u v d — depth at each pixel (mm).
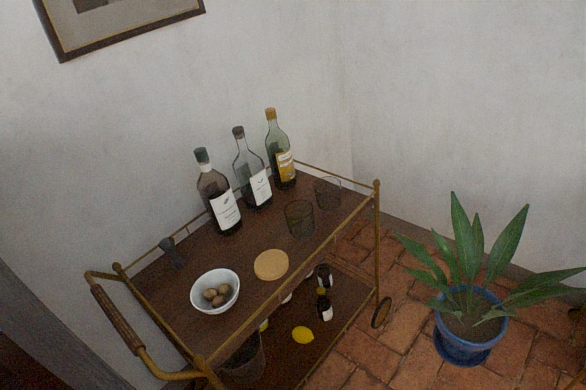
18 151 653
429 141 1380
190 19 862
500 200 1299
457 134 1277
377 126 1520
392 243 1761
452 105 1228
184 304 802
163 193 968
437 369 1215
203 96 970
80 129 742
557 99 969
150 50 810
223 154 1093
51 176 721
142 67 809
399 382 1201
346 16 1319
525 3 889
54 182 730
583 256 1163
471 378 1162
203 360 616
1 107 603
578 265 1195
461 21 1044
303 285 1372
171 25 829
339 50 1387
